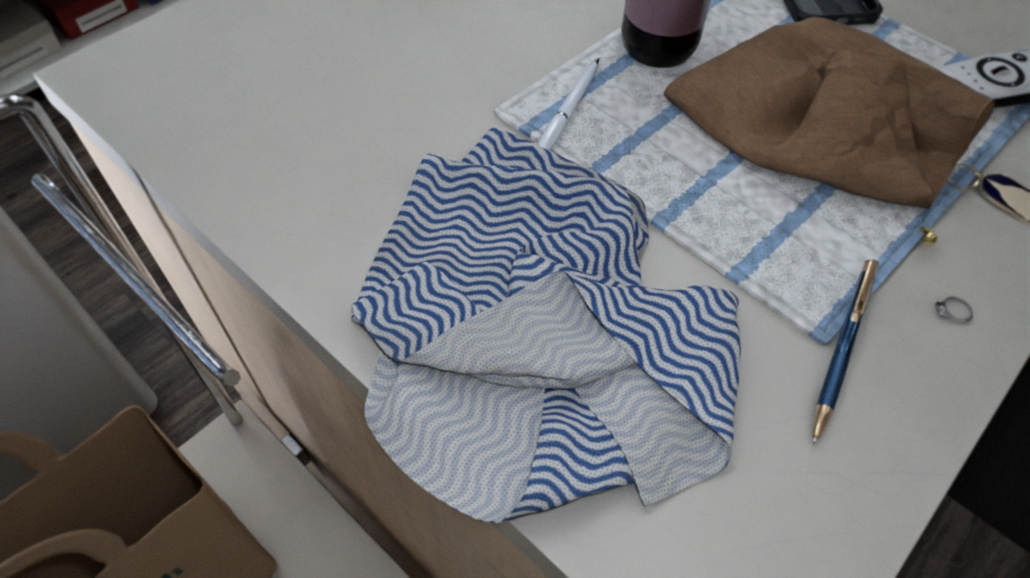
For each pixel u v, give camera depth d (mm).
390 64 623
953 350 472
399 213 526
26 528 603
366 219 525
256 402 936
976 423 443
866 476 423
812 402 449
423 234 517
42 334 1096
